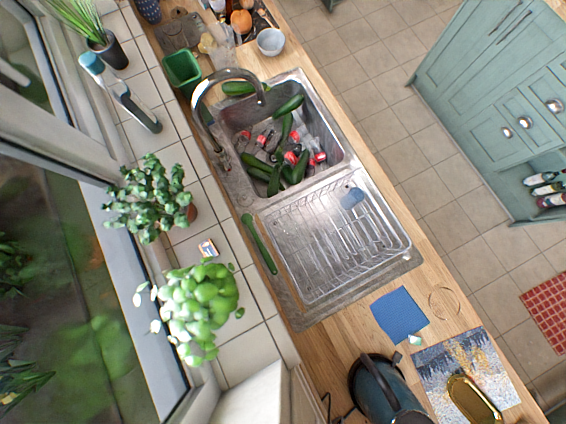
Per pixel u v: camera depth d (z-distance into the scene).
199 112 0.546
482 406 0.652
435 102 1.800
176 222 0.442
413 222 0.770
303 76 0.894
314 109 0.887
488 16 1.224
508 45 1.205
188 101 0.881
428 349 0.686
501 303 1.558
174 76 0.827
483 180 1.738
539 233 1.654
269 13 0.965
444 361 0.678
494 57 1.282
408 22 2.067
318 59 1.997
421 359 0.680
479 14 1.254
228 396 0.488
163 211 0.543
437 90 1.674
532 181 1.495
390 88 1.925
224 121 0.924
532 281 1.585
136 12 0.976
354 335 0.699
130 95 0.525
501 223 1.673
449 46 1.468
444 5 2.102
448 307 0.712
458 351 0.683
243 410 0.408
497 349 0.686
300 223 0.779
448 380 0.661
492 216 1.685
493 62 1.297
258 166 0.963
